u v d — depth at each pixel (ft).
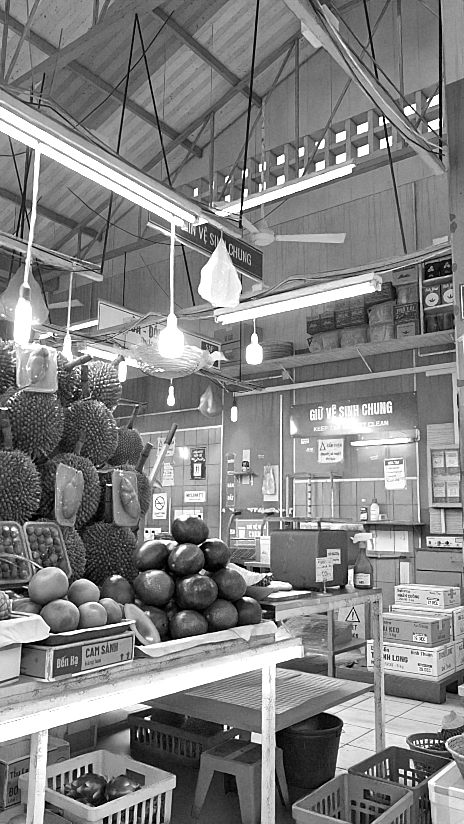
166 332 9.636
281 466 24.081
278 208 25.963
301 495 23.435
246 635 6.217
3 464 6.278
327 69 25.451
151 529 26.558
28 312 7.704
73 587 5.121
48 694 4.628
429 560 18.893
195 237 15.400
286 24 24.401
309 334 24.227
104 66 24.091
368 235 23.292
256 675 9.132
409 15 23.540
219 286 27.295
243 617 6.510
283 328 24.988
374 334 21.682
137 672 5.306
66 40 22.838
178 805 7.691
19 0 21.107
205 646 5.987
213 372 22.553
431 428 20.828
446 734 8.523
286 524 23.220
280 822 7.291
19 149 26.547
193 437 26.959
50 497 6.864
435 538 19.180
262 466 24.680
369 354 22.383
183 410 27.406
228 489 25.495
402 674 13.504
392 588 20.903
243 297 14.958
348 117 24.532
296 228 25.281
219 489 25.747
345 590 8.542
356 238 23.577
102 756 7.875
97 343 18.294
